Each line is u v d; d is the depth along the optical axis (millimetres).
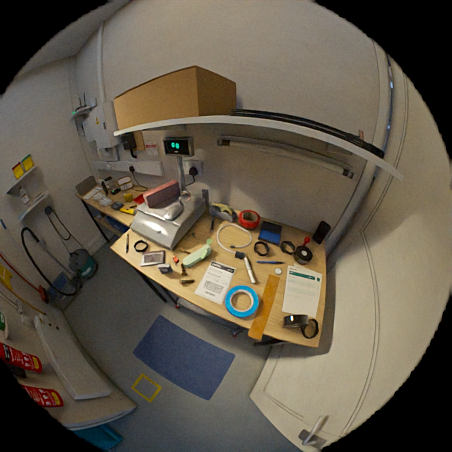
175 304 1290
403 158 153
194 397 642
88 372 466
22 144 412
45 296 814
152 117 360
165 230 653
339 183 487
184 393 667
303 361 440
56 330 575
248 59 320
